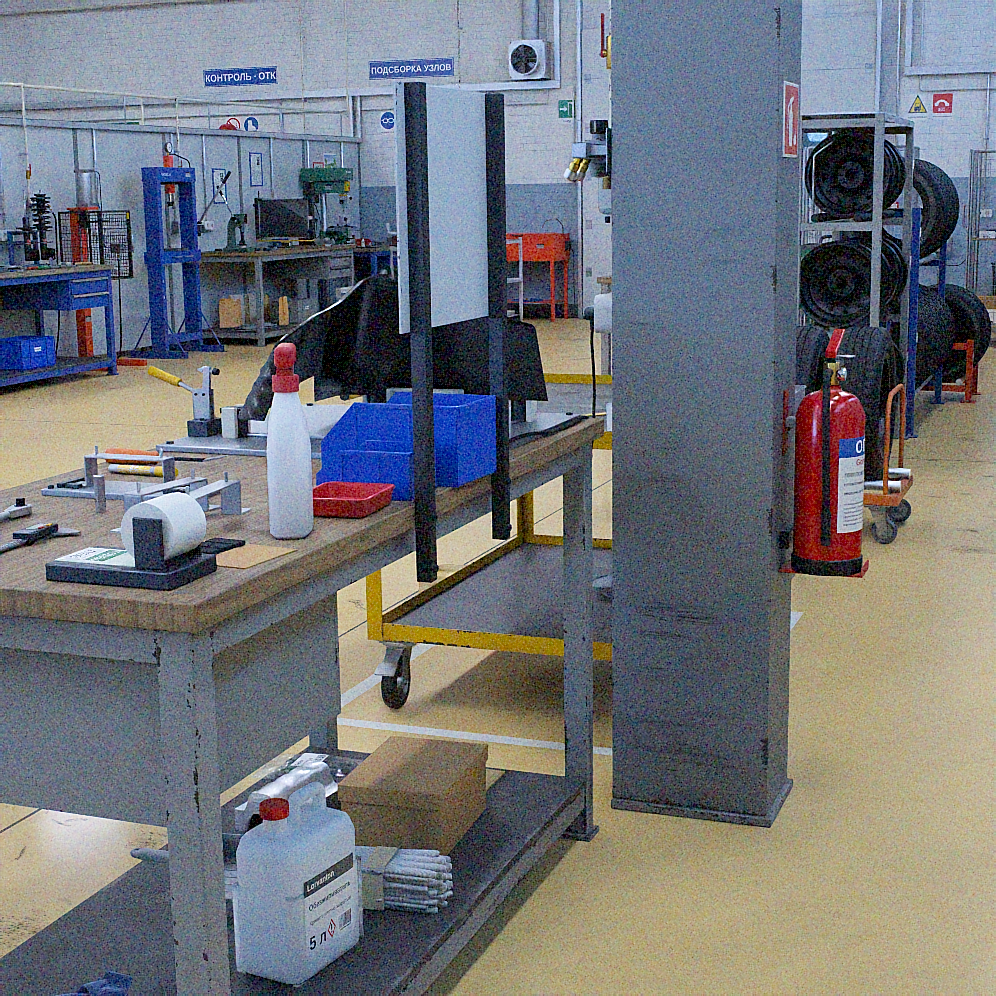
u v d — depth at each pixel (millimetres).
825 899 3133
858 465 3375
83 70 19226
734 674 3464
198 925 1968
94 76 19188
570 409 4597
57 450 8893
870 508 6221
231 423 3043
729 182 3272
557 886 3213
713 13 3221
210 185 15216
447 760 3145
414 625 4377
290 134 16538
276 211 15772
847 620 5154
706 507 3417
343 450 2481
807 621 5150
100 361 12464
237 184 15679
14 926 3067
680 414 3400
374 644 4964
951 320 9953
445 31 17526
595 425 3269
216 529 2275
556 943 2969
